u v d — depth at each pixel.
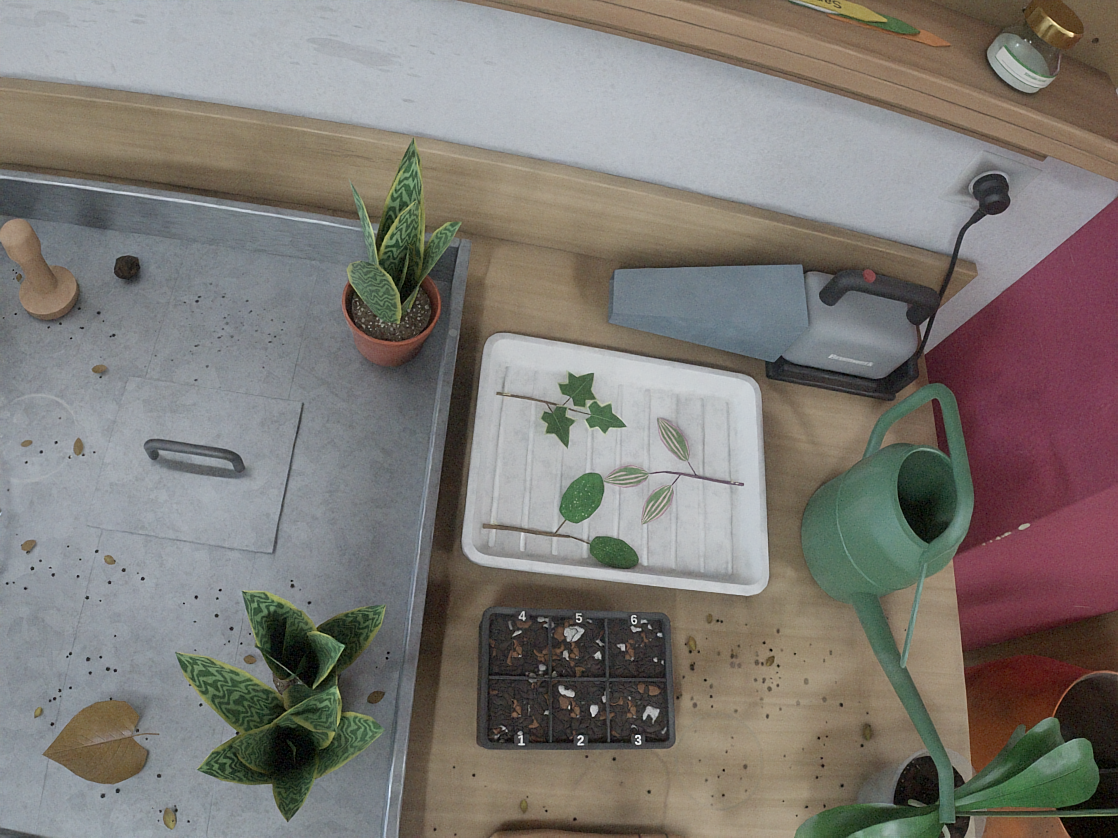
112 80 0.723
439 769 0.661
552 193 0.816
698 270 0.857
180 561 0.676
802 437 0.877
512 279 0.874
